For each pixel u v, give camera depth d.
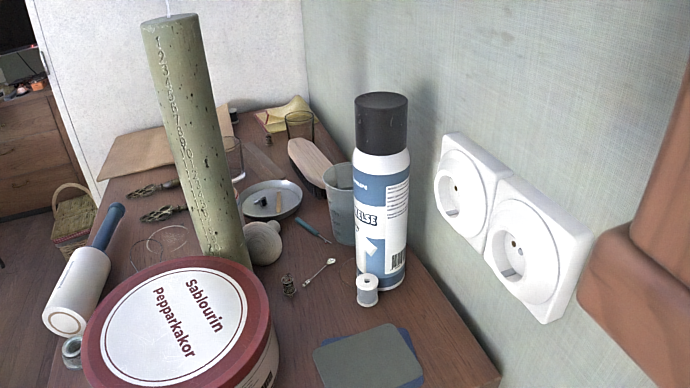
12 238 1.950
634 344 0.077
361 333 0.397
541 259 0.255
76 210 1.866
